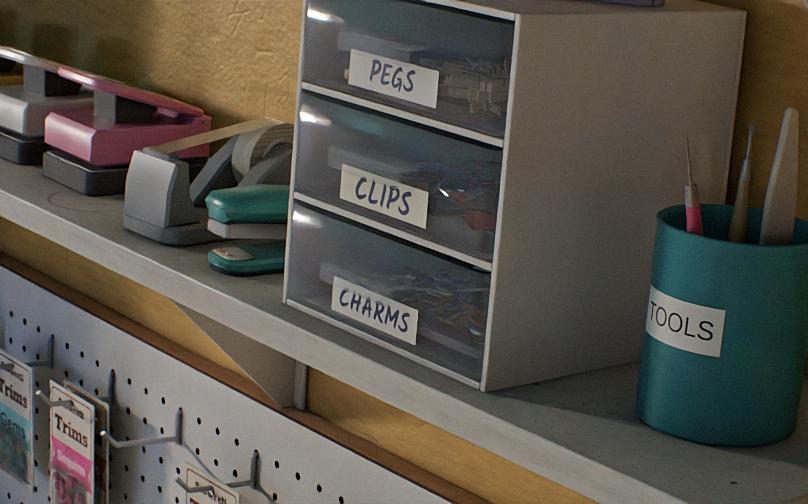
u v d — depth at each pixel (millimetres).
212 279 1079
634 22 921
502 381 925
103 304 1562
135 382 1484
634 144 943
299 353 1003
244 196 1086
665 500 804
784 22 977
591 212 935
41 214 1212
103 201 1243
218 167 1201
